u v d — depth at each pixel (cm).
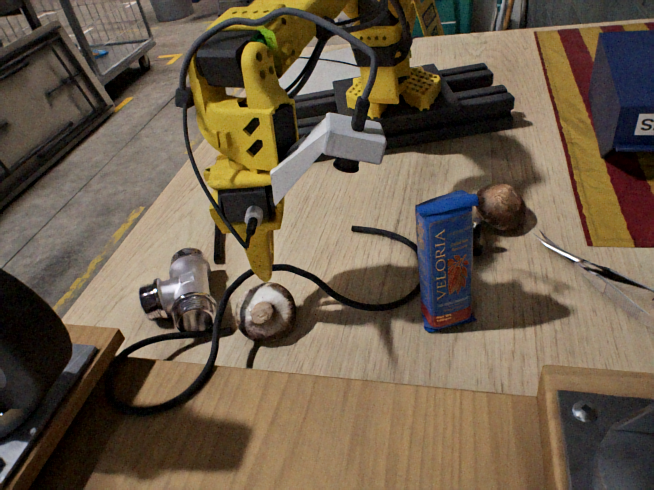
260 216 32.1
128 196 243.5
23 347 23.5
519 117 60.8
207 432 31.7
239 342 40.3
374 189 53.9
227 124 31.5
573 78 66.3
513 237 44.7
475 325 37.9
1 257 220.2
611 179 48.6
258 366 38.2
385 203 51.7
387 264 44.6
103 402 34.8
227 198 32.5
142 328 43.3
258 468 29.3
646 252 40.8
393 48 48.5
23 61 270.6
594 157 51.9
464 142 58.4
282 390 33.2
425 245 32.6
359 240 47.8
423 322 38.9
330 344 38.7
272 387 33.5
